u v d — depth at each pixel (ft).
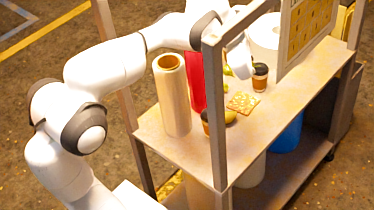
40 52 10.369
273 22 5.924
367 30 9.873
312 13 4.250
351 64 6.038
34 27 11.099
